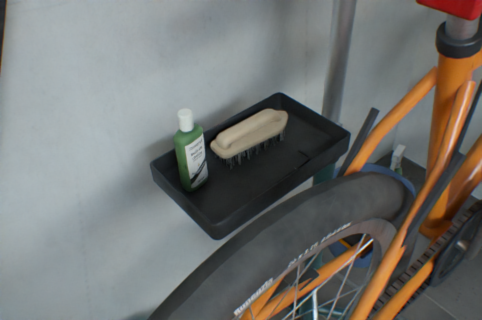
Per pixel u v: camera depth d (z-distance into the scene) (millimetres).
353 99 1430
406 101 438
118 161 921
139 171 974
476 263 1518
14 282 904
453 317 1382
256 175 737
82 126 822
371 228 448
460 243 624
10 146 750
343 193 369
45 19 682
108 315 1164
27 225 854
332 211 356
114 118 859
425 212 414
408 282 574
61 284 994
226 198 703
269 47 1045
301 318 1345
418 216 417
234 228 652
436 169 414
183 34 865
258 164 756
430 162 523
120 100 847
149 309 1276
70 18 706
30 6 659
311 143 789
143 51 826
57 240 921
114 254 1059
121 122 875
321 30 1141
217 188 720
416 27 1461
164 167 749
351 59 1302
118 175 940
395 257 429
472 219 571
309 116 813
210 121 1042
